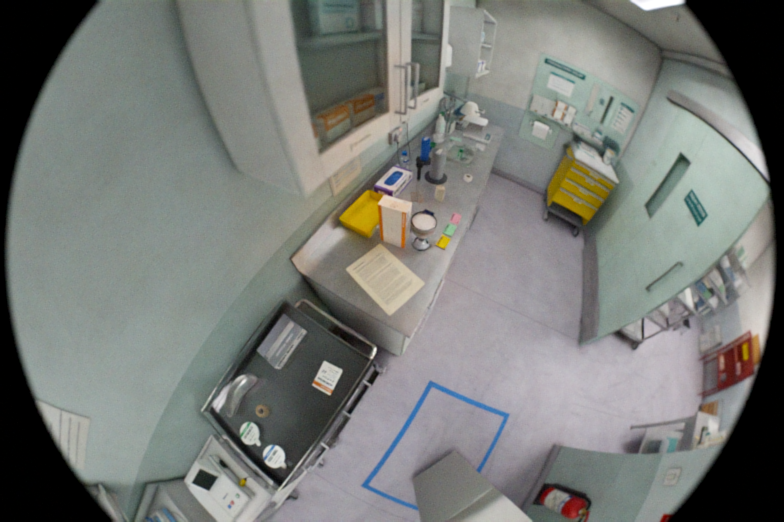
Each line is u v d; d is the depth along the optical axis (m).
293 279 0.998
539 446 1.013
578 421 1.049
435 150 1.187
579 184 1.751
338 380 0.740
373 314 0.856
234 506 0.321
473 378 1.434
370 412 1.319
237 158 0.454
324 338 0.837
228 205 0.544
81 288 0.137
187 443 0.484
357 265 0.987
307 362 0.776
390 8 0.290
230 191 0.531
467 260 2.043
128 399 0.241
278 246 0.824
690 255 0.433
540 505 0.532
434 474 0.886
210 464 0.423
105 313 0.211
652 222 0.881
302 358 0.785
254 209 0.645
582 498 0.343
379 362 1.541
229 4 0.108
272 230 0.761
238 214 0.592
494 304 1.776
